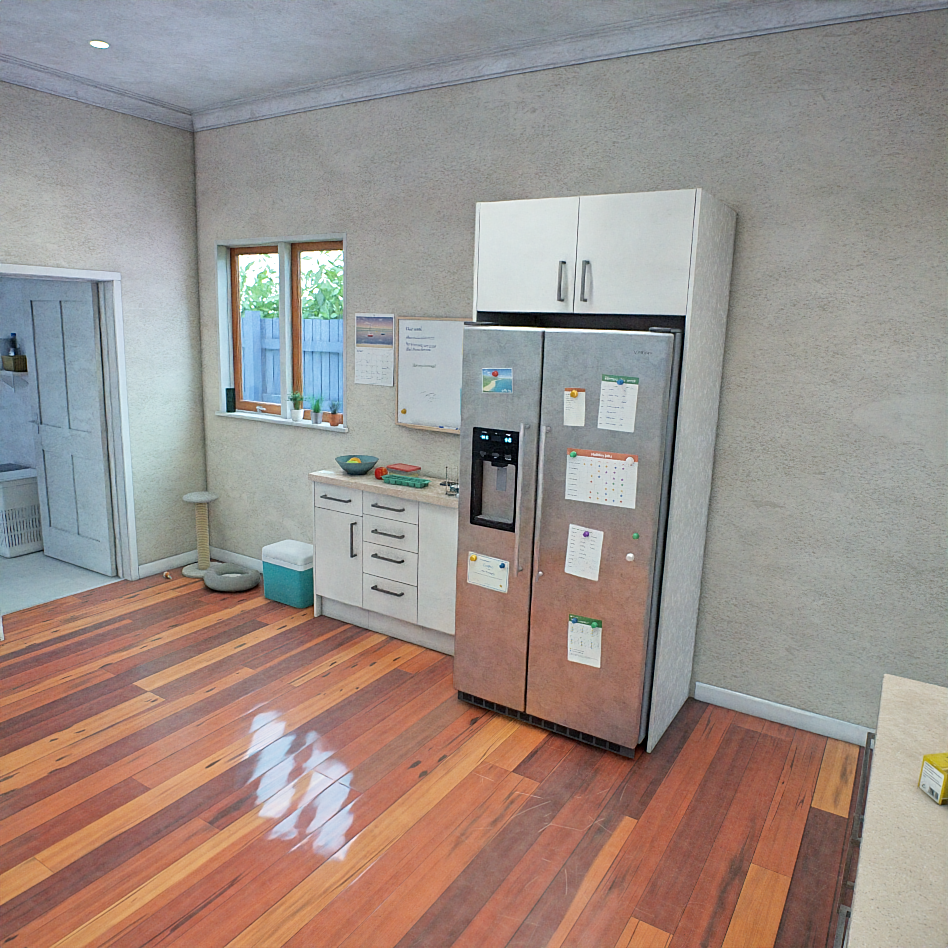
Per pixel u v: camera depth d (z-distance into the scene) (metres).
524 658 3.173
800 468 3.132
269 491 4.955
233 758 2.931
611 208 2.791
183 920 2.113
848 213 2.881
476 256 3.139
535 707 3.181
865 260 2.876
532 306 3.035
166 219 4.732
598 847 2.491
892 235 2.812
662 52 3.159
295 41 3.449
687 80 3.123
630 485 2.786
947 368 2.784
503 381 3.010
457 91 3.723
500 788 2.803
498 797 2.748
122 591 4.673
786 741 3.183
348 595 4.206
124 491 4.743
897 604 3.008
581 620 2.991
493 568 3.184
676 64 3.136
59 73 3.930
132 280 4.588
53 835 2.437
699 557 3.344
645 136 3.258
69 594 4.578
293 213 4.449
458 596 3.311
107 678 3.537
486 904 2.224
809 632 3.217
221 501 5.246
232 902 2.190
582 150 3.423
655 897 2.270
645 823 2.622
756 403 3.187
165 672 3.624
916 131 2.713
